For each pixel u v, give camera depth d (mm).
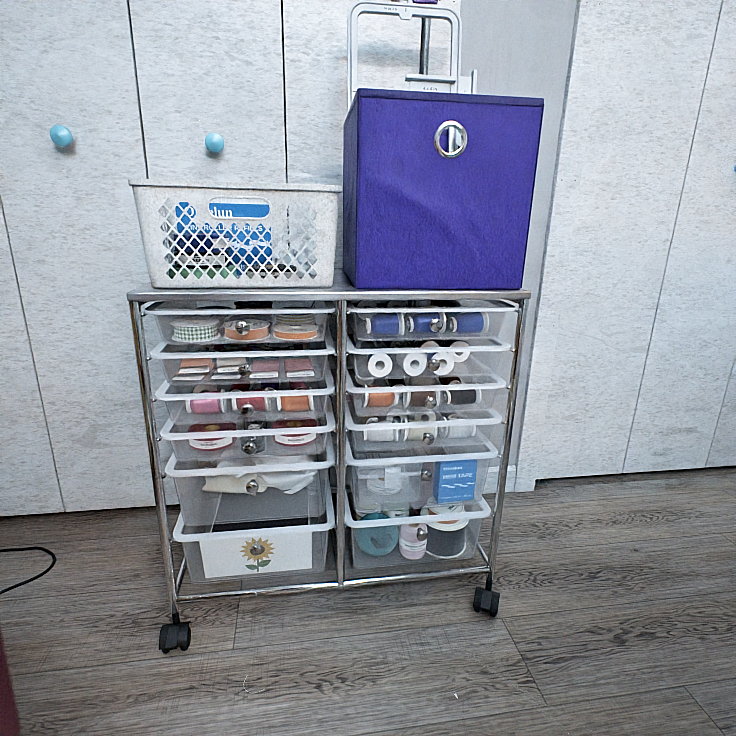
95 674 812
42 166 972
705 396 1419
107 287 1063
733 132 1181
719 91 1144
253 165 1033
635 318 1299
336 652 863
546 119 1089
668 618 953
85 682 798
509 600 990
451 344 887
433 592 1007
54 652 851
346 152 870
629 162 1163
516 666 843
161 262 692
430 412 922
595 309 1272
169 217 854
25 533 1162
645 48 1086
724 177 1214
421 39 1028
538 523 1245
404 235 727
